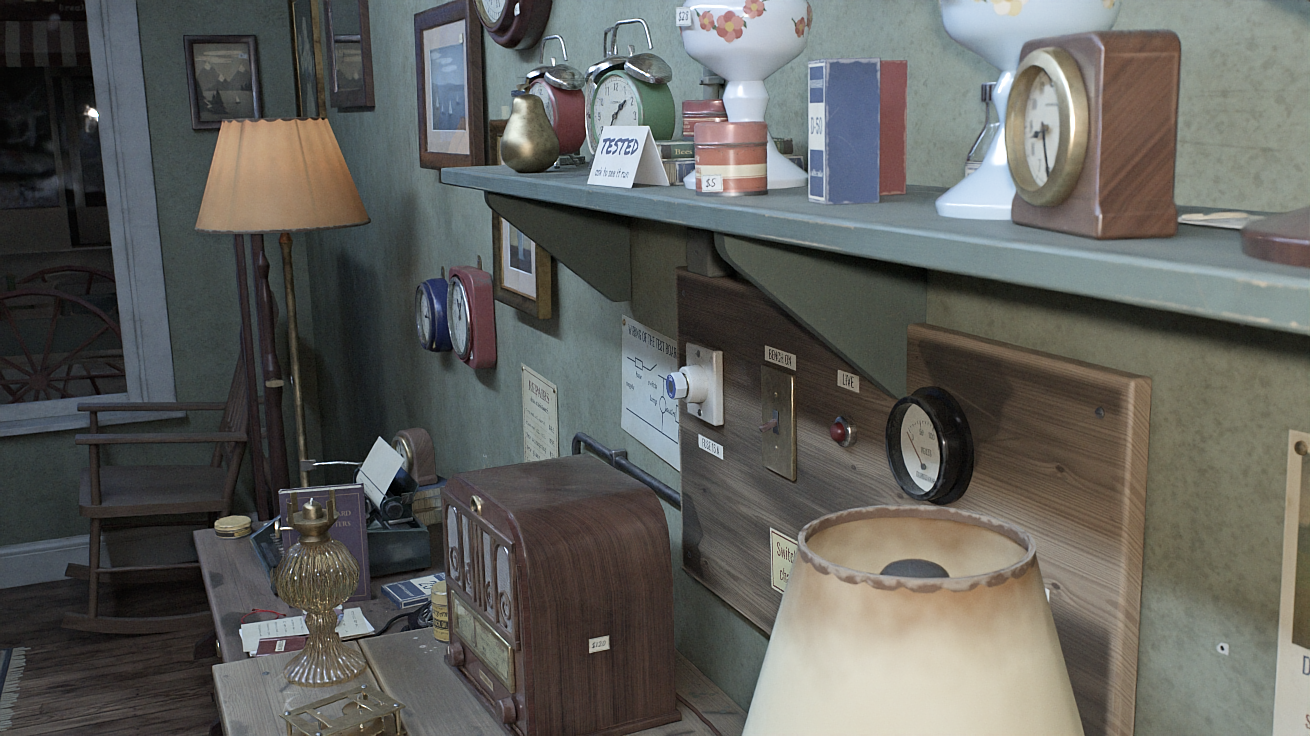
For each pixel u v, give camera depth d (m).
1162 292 0.587
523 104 1.560
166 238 4.625
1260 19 0.813
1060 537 1.006
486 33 2.380
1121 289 0.611
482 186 1.616
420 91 2.750
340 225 2.853
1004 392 1.051
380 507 2.515
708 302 1.558
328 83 4.008
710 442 1.592
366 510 2.592
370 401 3.893
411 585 2.390
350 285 4.011
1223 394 0.871
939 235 0.741
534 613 1.494
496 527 1.544
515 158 1.560
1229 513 0.877
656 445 1.801
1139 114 0.668
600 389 2.007
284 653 1.835
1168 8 0.881
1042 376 1.006
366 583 2.351
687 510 1.681
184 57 4.545
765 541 1.481
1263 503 0.849
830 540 0.936
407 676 1.749
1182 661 0.931
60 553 4.658
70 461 4.631
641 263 1.800
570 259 1.798
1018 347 1.047
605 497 1.567
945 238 0.735
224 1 4.563
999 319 1.084
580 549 1.516
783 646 0.861
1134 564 0.949
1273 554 0.846
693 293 1.594
